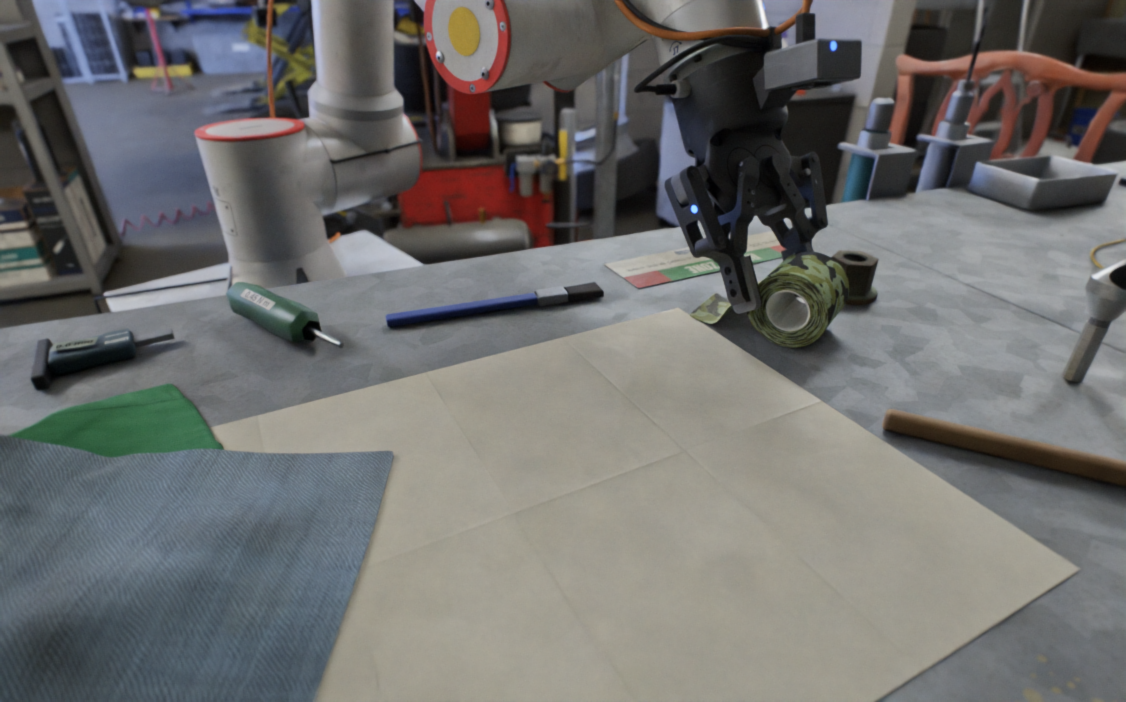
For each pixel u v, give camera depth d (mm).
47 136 2626
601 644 253
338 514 313
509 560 290
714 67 431
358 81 756
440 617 264
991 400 399
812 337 441
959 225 679
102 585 262
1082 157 1350
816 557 291
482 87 446
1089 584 278
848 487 330
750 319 464
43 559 287
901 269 578
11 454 333
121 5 8812
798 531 304
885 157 743
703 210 427
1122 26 4373
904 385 414
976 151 793
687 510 317
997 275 565
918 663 246
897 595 272
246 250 746
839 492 327
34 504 315
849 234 661
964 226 676
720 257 446
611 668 244
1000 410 389
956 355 446
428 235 2251
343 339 471
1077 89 5091
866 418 383
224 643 251
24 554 290
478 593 275
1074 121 4830
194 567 275
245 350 458
